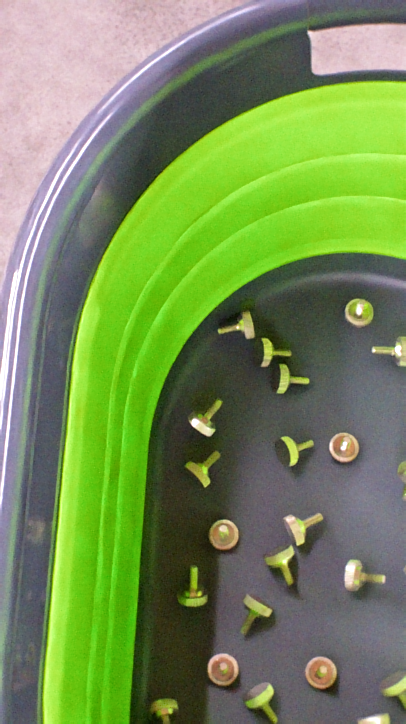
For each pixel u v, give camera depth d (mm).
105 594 779
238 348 946
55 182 693
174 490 913
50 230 688
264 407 932
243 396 935
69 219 700
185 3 1042
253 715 865
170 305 867
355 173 859
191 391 936
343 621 885
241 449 922
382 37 1033
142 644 874
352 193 882
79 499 730
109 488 780
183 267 853
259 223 882
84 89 1017
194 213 818
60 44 1030
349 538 903
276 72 768
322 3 733
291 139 818
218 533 893
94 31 1034
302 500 911
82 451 737
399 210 893
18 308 671
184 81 728
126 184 748
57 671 692
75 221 709
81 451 736
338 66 1024
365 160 846
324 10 736
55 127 1006
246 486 914
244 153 809
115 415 795
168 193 785
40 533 679
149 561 893
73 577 718
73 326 736
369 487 914
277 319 954
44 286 685
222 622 884
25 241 683
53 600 693
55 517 704
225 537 891
